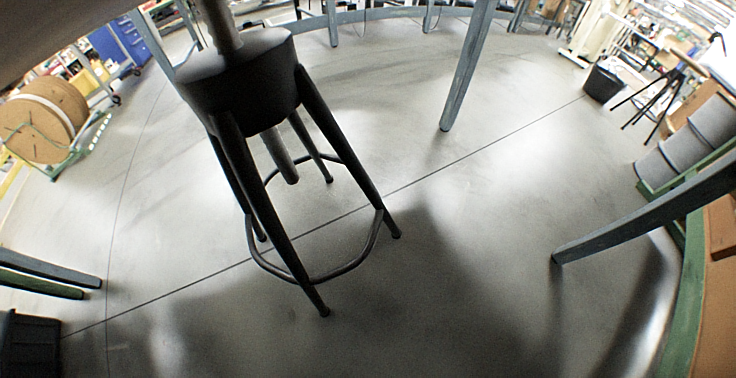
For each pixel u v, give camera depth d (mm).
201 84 106
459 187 637
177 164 732
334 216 592
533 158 705
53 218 567
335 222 582
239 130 142
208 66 114
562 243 509
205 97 115
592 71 988
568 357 328
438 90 951
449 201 610
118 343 336
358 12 1151
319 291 480
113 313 383
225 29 111
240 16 2607
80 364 256
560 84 1129
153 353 347
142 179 696
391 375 369
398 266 511
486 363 363
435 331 419
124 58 1566
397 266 511
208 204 619
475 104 893
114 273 458
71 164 831
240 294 468
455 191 629
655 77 2662
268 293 473
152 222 578
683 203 143
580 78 1275
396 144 742
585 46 1578
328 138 221
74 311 348
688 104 687
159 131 887
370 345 409
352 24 1633
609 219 536
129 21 1455
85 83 931
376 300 467
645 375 219
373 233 360
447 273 495
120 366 299
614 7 1026
